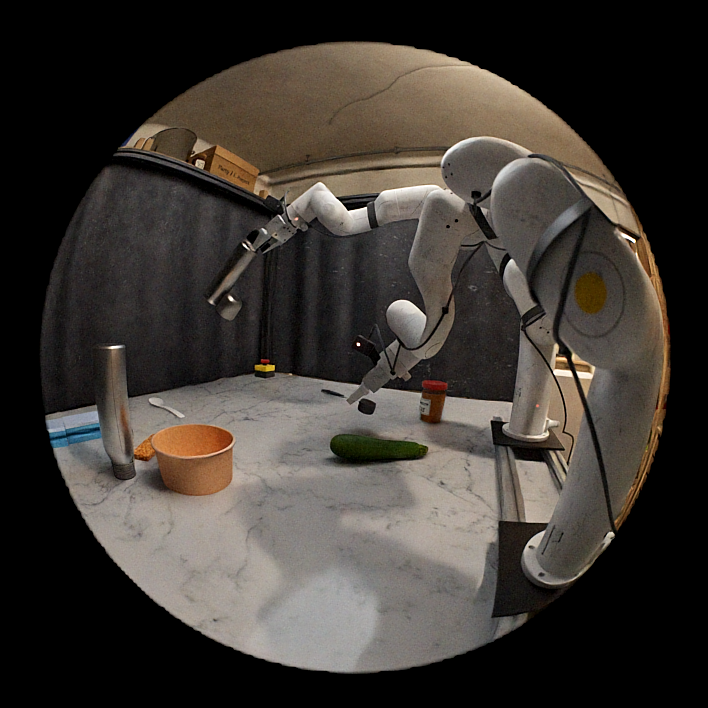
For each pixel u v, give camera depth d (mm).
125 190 663
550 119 825
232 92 947
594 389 213
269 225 773
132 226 756
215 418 769
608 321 132
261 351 1499
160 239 879
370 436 743
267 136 1505
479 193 342
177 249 967
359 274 1340
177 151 977
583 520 180
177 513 343
